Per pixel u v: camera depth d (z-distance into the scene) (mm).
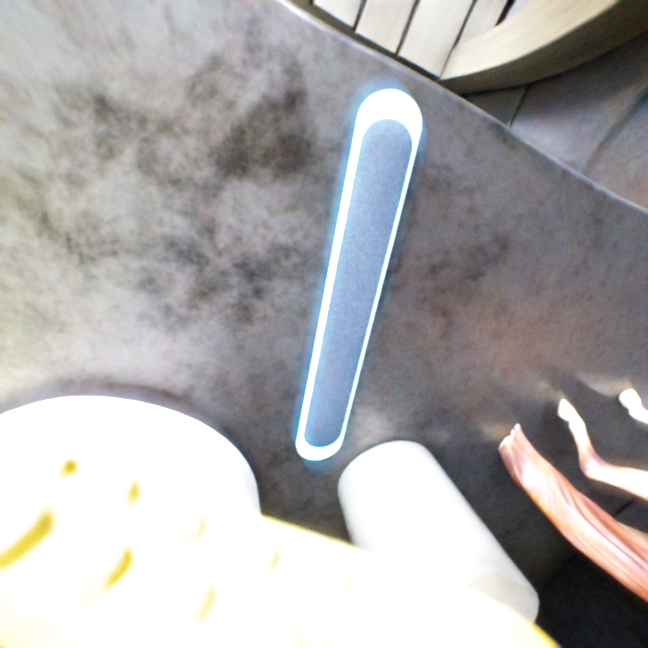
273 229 147
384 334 183
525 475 178
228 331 162
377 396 200
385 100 131
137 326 152
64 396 158
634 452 304
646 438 297
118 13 107
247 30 114
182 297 151
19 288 133
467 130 146
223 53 116
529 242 178
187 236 140
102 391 161
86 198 126
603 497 330
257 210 142
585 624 364
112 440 134
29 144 115
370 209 148
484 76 612
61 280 136
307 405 187
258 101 125
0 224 123
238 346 167
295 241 151
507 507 291
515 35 543
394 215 151
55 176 120
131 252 138
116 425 141
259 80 122
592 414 262
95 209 128
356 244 153
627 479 185
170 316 153
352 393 190
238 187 137
